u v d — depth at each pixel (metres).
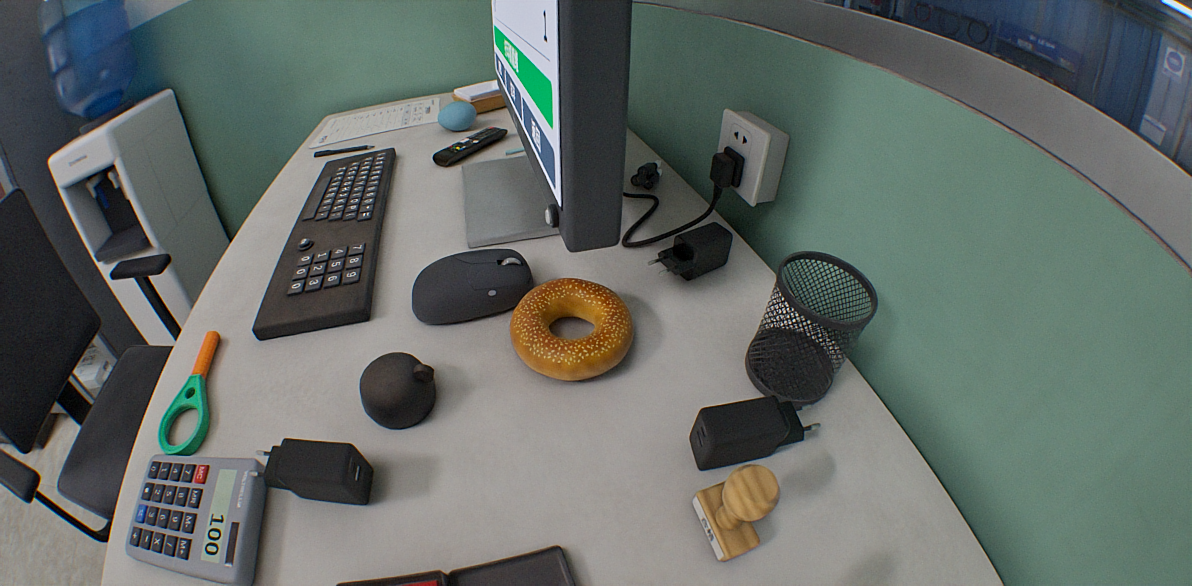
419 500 0.241
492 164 0.621
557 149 0.274
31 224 0.360
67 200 0.506
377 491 0.242
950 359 0.239
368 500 0.233
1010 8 0.161
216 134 0.884
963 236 0.221
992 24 0.182
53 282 0.425
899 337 0.292
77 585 0.343
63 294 0.454
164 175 0.722
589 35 0.216
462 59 1.020
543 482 0.258
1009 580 0.144
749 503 0.178
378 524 0.223
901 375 0.291
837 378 0.319
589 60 0.225
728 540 0.205
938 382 0.251
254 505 0.203
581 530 0.231
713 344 0.357
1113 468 0.088
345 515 0.224
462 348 0.353
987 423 0.200
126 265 0.582
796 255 0.300
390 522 0.226
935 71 0.233
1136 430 0.078
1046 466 0.142
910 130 0.251
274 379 0.309
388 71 0.976
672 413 0.302
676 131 0.643
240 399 0.286
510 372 0.334
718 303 0.399
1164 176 0.069
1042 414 0.153
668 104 0.649
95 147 0.491
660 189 0.583
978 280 0.211
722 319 0.381
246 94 0.861
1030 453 0.158
